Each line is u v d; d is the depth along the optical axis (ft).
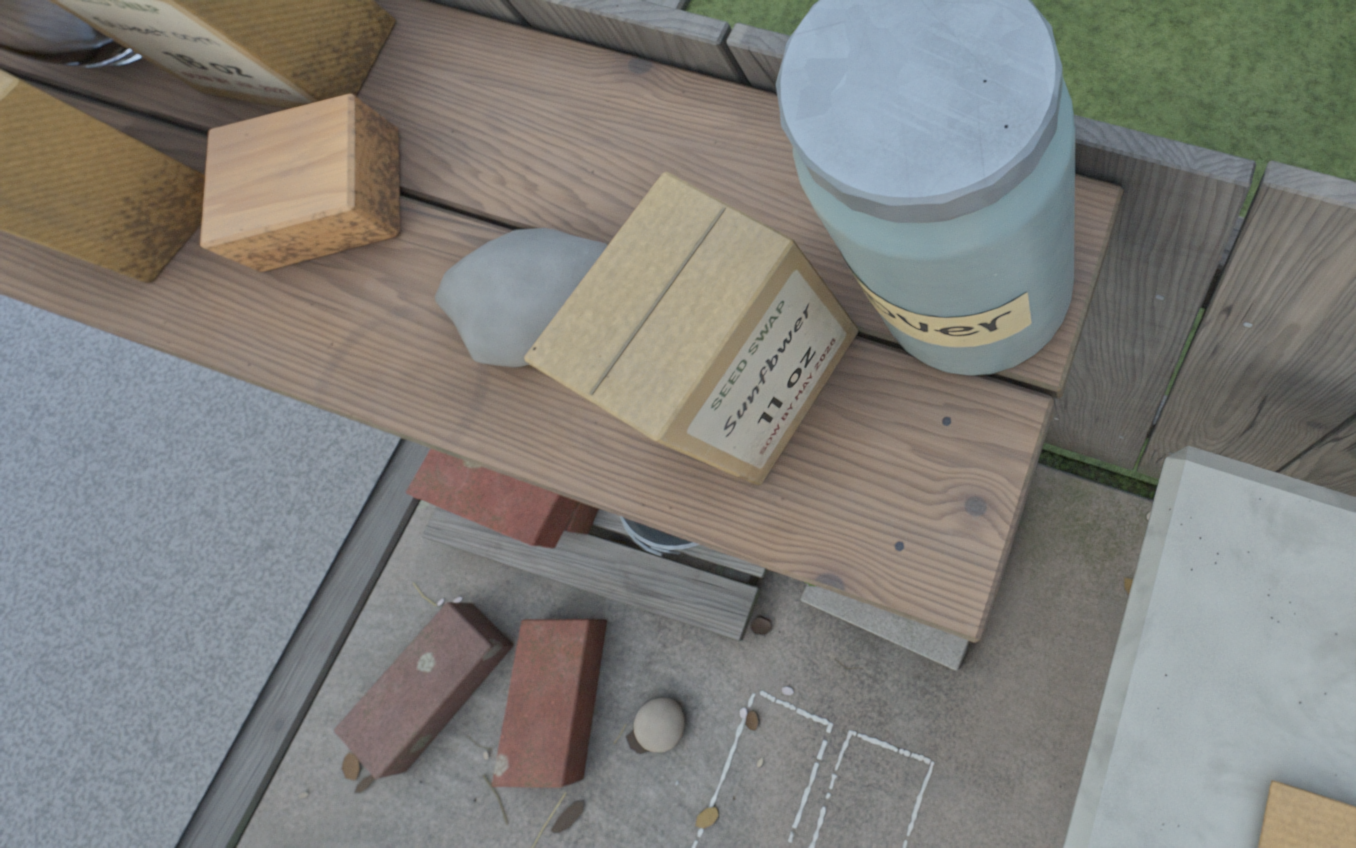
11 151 1.351
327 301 1.573
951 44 0.948
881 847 3.867
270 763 4.108
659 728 3.972
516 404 1.490
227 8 1.460
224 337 1.559
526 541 3.868
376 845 3.964
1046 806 3.891
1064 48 5.347
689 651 4.186
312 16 1.606
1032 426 1.434
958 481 1.409
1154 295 2.063
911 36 0.955
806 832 3.901
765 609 4.235
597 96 1.700
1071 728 3.994
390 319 1.555
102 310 1.589
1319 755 1.793
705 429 1.161
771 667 4.144
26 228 1.404
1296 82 5.187
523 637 4.067
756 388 1.244
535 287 1.433
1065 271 1.297
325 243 1.567
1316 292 1.768
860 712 4.058
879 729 4.030
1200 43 5.312
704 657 4.173
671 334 1.110
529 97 1.707
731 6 5.576
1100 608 4.165
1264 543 1.940
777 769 3.993
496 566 4.367
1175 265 1.867
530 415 1.482
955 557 1.369
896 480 1.415
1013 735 3.995
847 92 0.934
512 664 4.204
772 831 3.908
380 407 1.499
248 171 1.530
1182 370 2.533
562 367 1.101
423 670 4.038
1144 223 1.728
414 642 4.082
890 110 0.923
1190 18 5.378
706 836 3.914
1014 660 4.104
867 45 0.953
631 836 3.928
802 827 3.908
